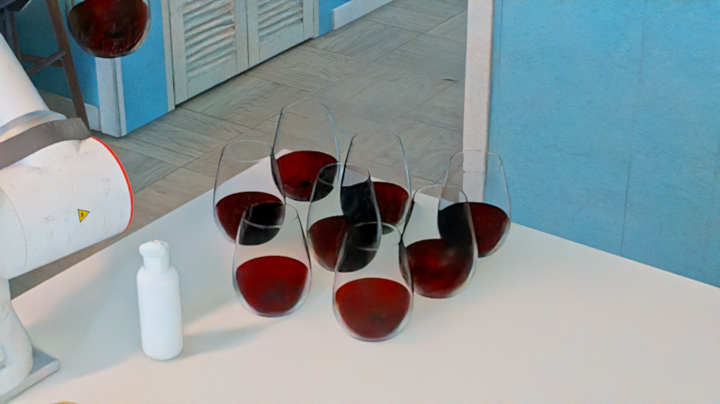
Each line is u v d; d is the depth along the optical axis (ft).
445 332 5.442
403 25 15.699
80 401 5.043
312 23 15.224
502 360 5.273
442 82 14.257
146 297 5.125
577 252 5.993
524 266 5.889
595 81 10.051
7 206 4.893
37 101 5.230
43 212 4.964
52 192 5.002
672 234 10.172
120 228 5.264
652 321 5.512
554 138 10.429
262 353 5.314
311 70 14.539
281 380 5.158
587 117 10.201
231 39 14.151
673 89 9.728
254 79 14.327
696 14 9.422
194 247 6.031
